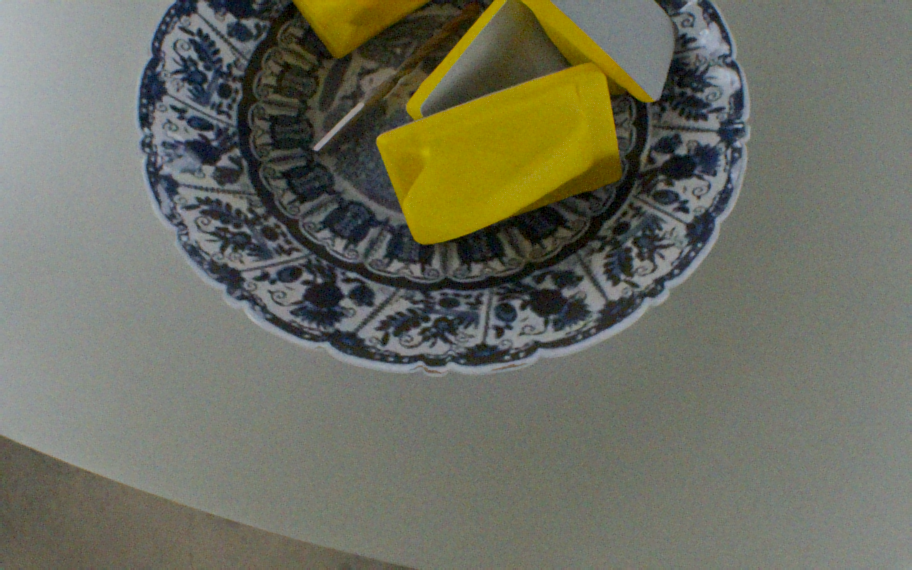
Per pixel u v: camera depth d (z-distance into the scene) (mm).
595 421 378
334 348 315
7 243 413
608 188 392
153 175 345
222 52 401
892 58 456
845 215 414
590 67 347
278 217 382
